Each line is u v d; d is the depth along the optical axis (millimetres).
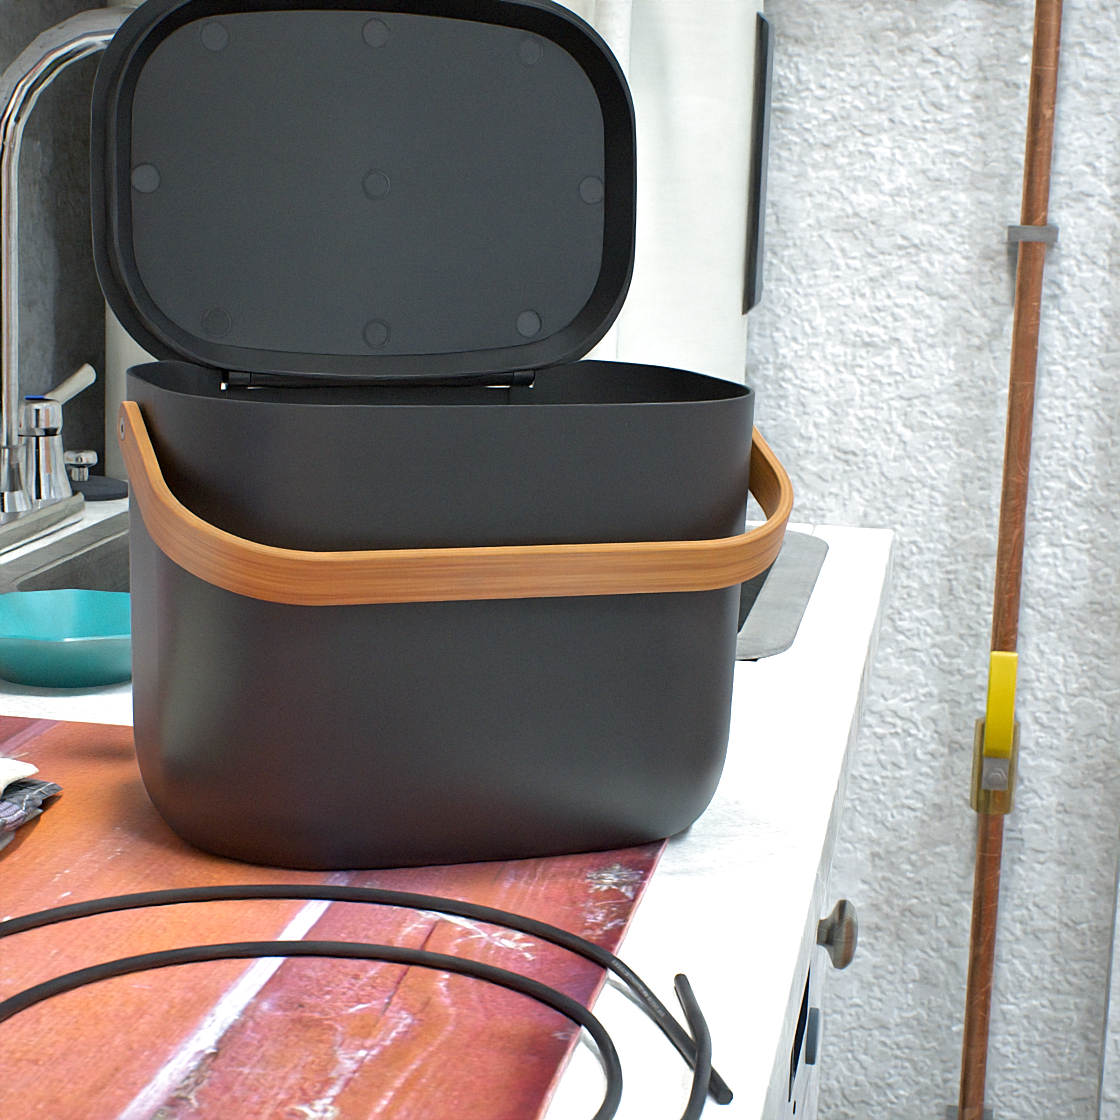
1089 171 1930
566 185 882
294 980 654
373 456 717
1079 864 2025
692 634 771
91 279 1874
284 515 717
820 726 968
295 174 845
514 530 735
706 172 1606
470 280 872
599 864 766
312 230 849
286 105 842
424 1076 592
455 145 865
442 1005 640
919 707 2027
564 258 884
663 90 1559
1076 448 1968
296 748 731
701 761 786
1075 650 1996
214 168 835
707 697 783
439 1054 606
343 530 719
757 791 870
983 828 1990
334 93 847
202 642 734
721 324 1651
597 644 754
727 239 1644
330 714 730
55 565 1238
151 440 747
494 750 748
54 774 845
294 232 847
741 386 809
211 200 835
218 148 834
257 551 701
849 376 1990
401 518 723
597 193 887
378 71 852
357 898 720
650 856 776
